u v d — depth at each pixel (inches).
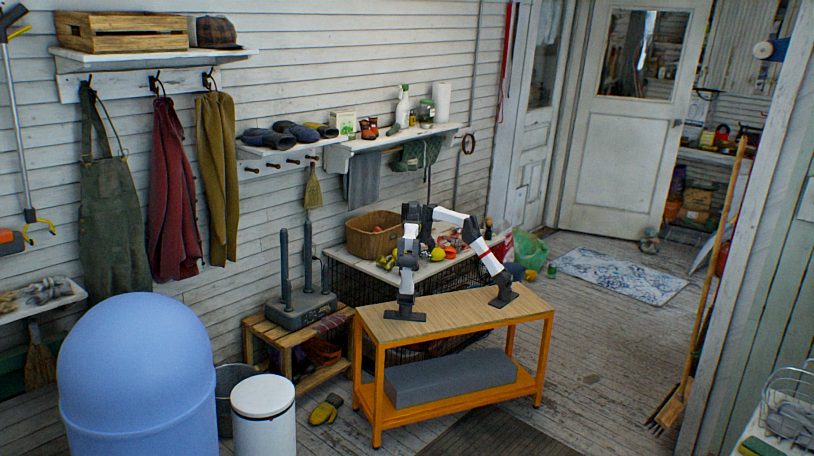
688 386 119.55
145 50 79.67
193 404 74.04
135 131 92.57
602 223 210.76
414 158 137.41
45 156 84.21
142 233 92.99
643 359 141.72
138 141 93.46
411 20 131.67
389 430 114.83
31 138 82.28
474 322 108.31
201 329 76.73
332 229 131.67
